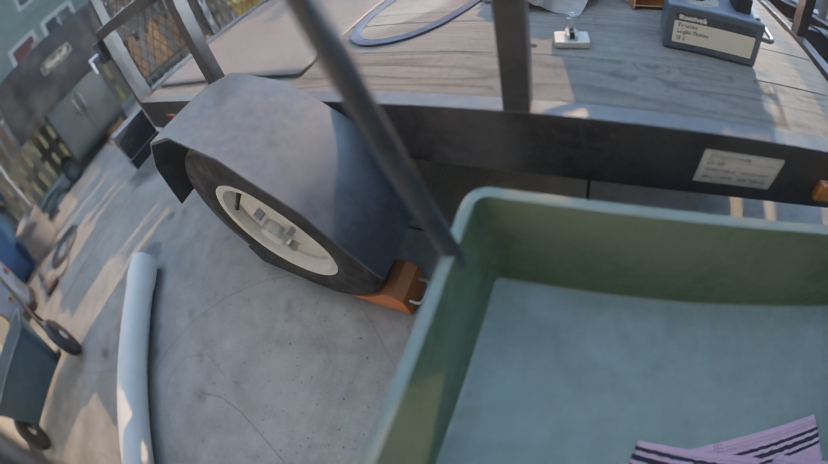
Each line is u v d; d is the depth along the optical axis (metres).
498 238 0.459
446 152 0.532
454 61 0.575
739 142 0.347
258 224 0.771
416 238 0.937
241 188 0.523
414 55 0.615
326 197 0.461
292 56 0.717
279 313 0.814
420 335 0.299
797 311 0.360
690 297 0.429
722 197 0.844
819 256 0.288
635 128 0.392
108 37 0.645
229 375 0.683
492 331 0.473
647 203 0.888
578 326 0.455
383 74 0.584
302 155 0.464
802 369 0.293
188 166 0.572
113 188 1.422
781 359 0.321
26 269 0.944
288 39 0.816
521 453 0.340
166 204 1.218
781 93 0.402
